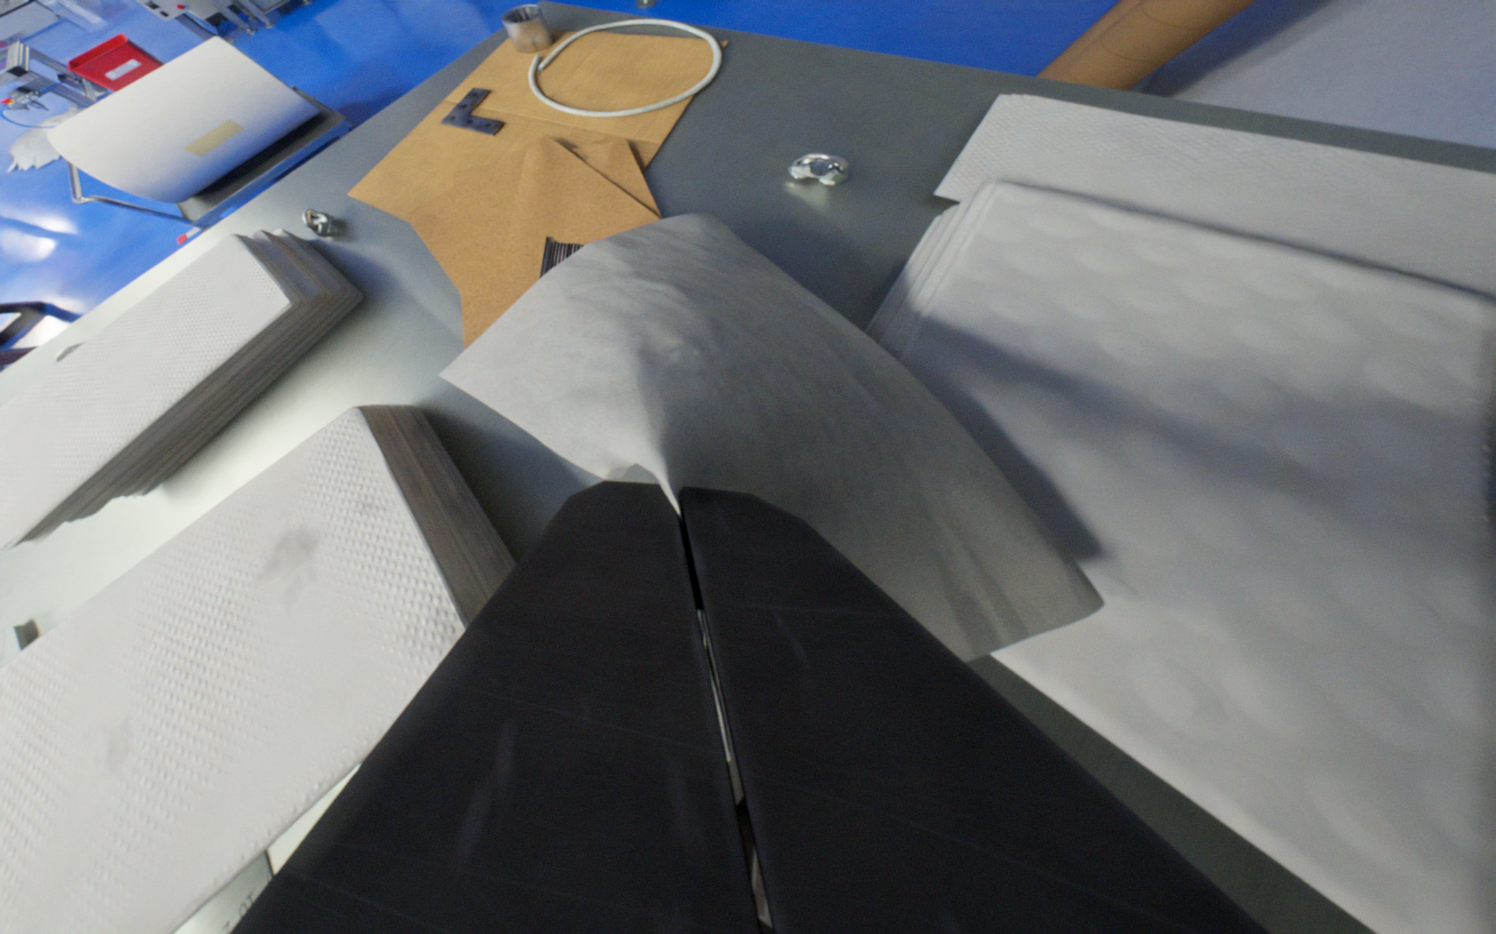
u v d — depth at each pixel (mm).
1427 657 90
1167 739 92
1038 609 93
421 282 293
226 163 1396
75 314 1525
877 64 303
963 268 160
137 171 1227
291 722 131
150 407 224
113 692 149
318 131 1571
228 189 1488
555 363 101
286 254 297
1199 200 190
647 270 143
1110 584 106
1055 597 94
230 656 146
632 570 52
